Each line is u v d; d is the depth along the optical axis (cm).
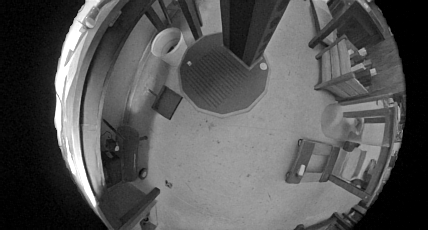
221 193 85.0
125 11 20.5
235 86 69.6
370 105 94.7
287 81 97.2
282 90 96.2
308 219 74.9
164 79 97.2
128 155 62.7
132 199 59.8
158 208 79.3
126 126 70.0
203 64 71.2
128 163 61.8
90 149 17.5
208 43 73.2
